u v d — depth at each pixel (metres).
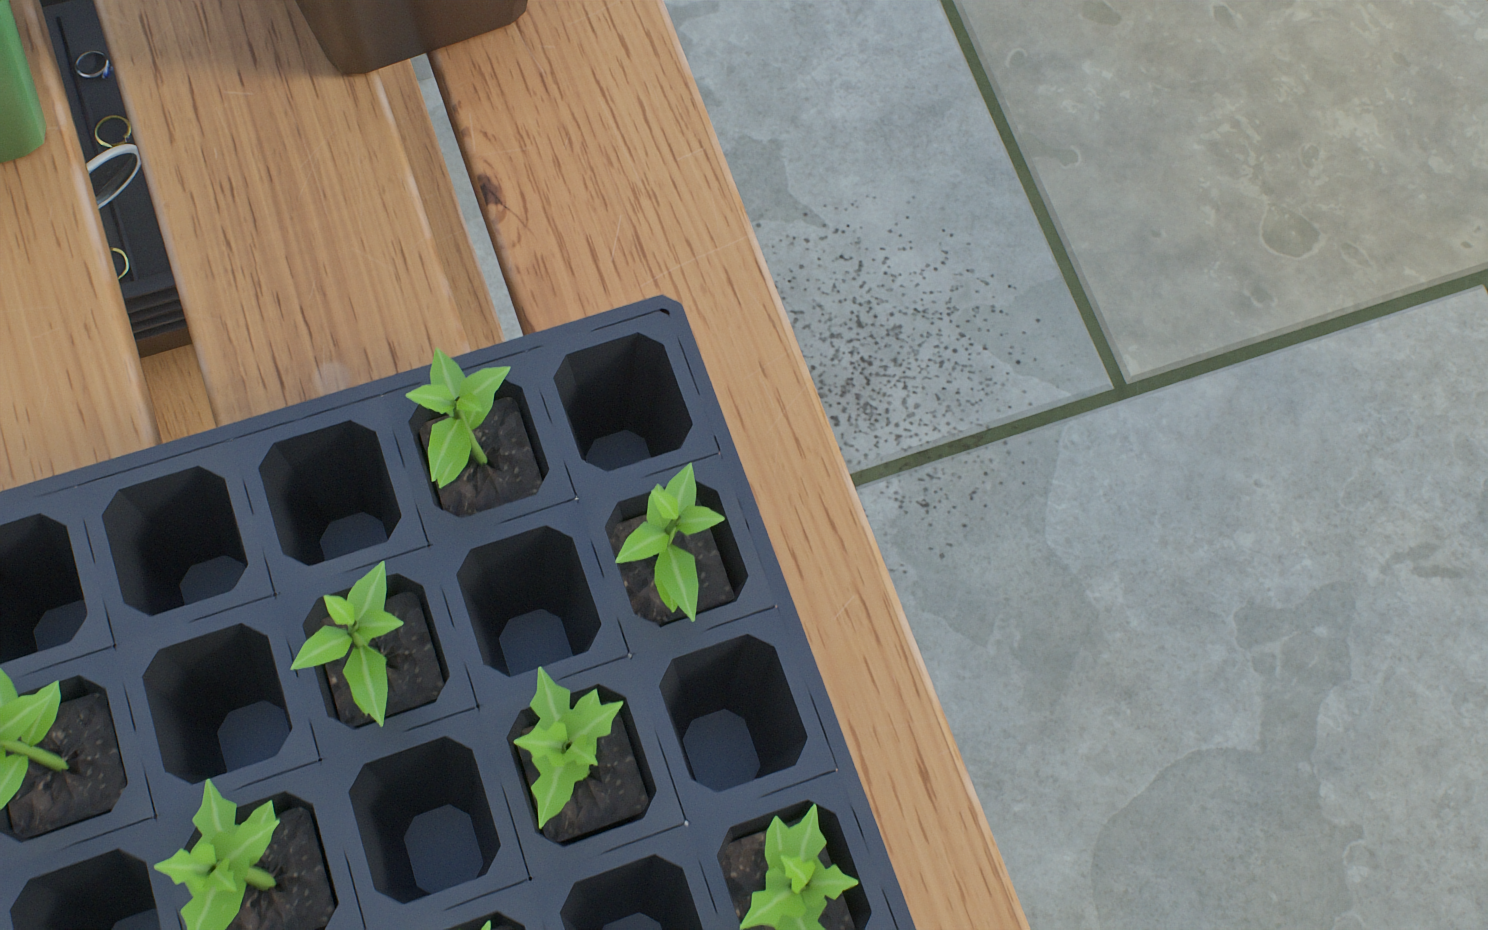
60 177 0.515
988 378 1.379
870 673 0.475
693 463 0.440
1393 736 1.297
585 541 0.432
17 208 0.511
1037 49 1.482
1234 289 1.414
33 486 0.431
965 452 1.361
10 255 0.506
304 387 0.496
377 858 0.416
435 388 0.402
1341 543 1.345
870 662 0.476
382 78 1.165
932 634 1.308
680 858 0.407
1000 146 1.450
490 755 0.413
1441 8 1.509
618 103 0.531
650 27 0.541
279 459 0.443
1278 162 1.454
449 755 0.425
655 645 0.424
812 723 0.419
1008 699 1.294
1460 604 1.333
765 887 0.413
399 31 0.512
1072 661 1.305
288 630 0.422
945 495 1.345
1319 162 1.456
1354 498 1.358
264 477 0.439
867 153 1.443
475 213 1.410
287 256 0.510
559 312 0.507
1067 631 1.313
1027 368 1.383
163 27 0.533
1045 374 1.382
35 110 0.500
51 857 0.402
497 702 0.418
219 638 0.425
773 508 0.490
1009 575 1.326
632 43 0.539
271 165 0.519
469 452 0.426
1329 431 1.376
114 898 0.430
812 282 1.401
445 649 0.422
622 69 0.535
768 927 0.410
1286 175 1.451
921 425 1.363
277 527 0.433
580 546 0.432
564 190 0.521
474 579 0.440
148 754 0.411
